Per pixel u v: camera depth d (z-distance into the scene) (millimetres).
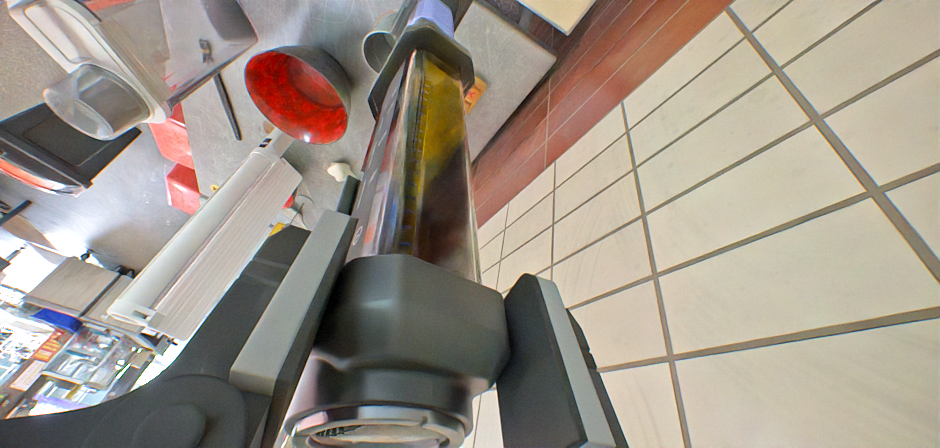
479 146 647
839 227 140
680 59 282
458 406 62
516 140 580
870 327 120
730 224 182
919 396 105
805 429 123
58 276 3847
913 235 121
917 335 110
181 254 479
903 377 109
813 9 195
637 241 235
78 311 3771
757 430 135
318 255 56
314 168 804
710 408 152
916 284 115
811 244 146
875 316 120
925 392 104
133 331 3922
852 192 142
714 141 215
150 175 2391
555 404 55
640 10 386
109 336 3959
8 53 1747
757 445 133
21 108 2095
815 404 124
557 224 339
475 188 677
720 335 162
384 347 56
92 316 3826
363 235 85
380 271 62
